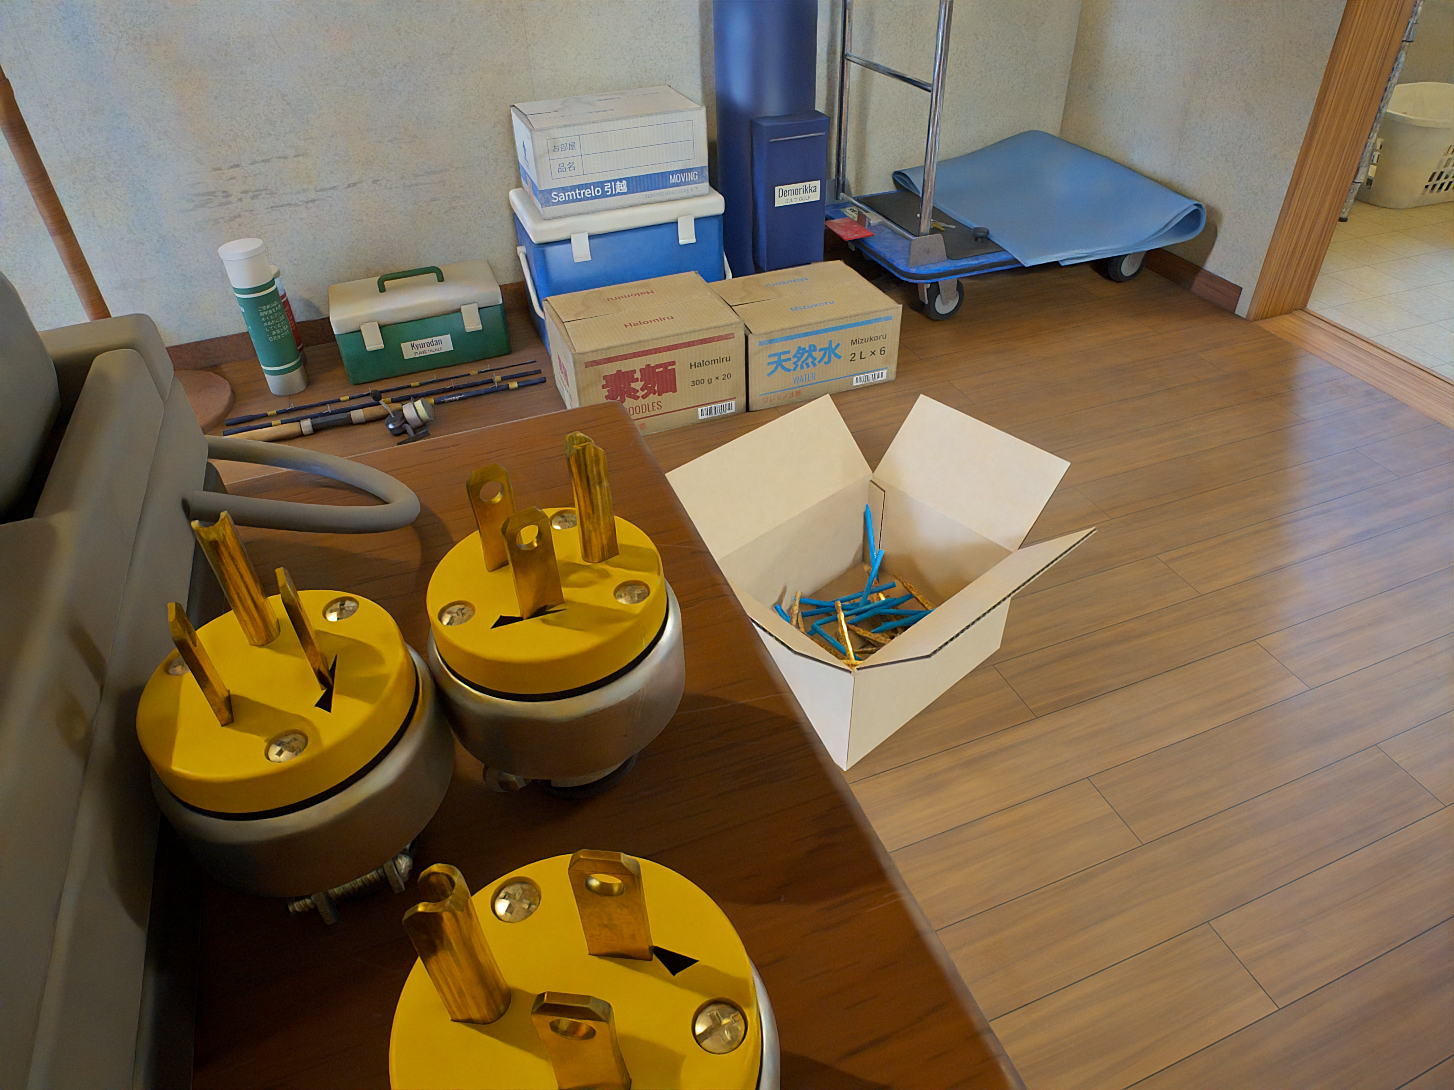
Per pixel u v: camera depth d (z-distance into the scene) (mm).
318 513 183
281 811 113
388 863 128
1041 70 2317
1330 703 1155
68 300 1840
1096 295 2148
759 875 142
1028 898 964
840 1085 117
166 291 1900
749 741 162
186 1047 111
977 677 1215
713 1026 84
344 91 1804
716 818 150
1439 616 1271
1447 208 2584
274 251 1932
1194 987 881
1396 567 1356
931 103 1729
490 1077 81
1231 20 1866
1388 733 1113
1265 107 1848
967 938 932
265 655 124
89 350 168
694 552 204
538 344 2034
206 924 137
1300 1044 833
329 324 2059
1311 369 1843
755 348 1692
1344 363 1860
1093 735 1132
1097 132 2313
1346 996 865
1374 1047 826
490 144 1963
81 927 95
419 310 1869
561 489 225
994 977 899
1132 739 1124
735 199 1998
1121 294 2150
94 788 107
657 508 218
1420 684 1173
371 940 135
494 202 2038
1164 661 1225
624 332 1622
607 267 1879
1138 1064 828
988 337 1991
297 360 1875
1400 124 2437
